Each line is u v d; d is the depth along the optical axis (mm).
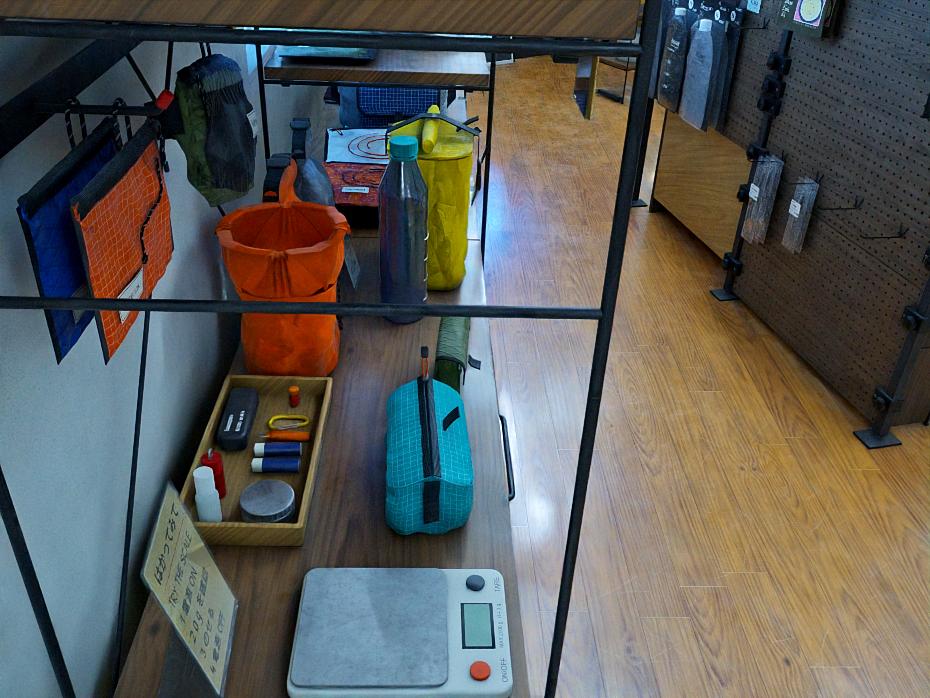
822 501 2035
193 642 651
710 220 3018
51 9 362
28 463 610
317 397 1014
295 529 803
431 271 1236
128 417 815
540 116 4485
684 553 1873
